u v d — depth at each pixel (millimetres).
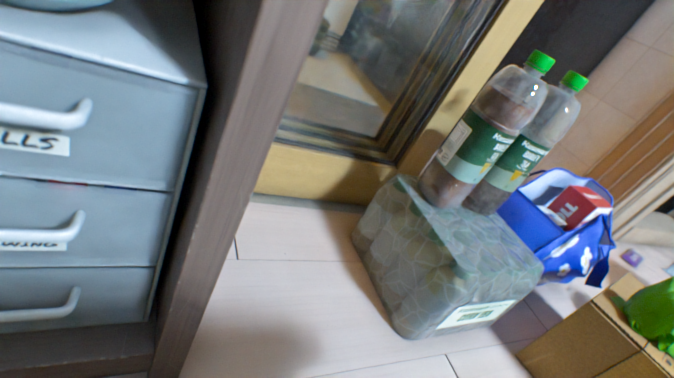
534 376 606
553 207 804
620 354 515
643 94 1170
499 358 612
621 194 1187
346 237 681
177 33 249
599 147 1260
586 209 751
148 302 327
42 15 188
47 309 260
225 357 412
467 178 537
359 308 559
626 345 510
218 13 259
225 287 483
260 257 550
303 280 552
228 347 423
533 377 613
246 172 220
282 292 518
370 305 574
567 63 1236
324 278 575
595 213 755
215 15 270
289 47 177
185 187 296
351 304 558
